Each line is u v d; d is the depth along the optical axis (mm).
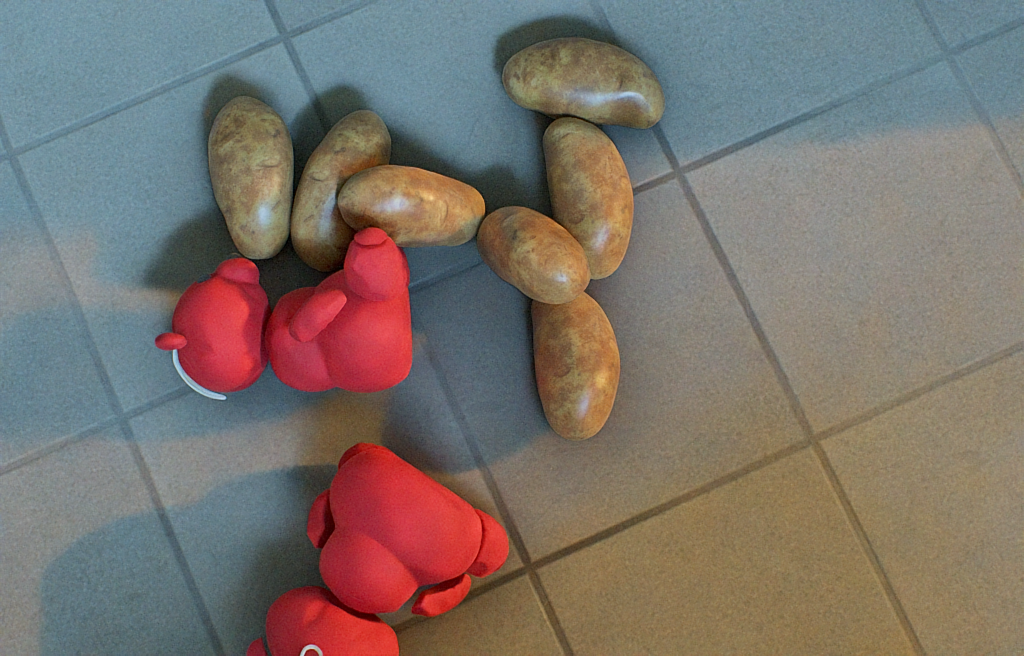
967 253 1535
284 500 1505
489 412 1516
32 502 1509
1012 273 1531
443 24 1589
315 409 1520
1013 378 1512
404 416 1517
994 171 1550
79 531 1503
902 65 1571
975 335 1520
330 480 1507
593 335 1473
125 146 1572
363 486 1405
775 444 1505
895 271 1533
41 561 1499
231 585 1491
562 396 1461
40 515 1507
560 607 1481
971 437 1502
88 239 1556
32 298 1546
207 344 1445
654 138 1563
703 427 1509
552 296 1455
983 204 1544
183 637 1483
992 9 1580
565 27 1586
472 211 1504
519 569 1488
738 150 1559
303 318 1431
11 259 1554
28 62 1591
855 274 1534
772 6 1586
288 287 1543
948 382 1512
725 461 1503
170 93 1582
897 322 1524
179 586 1492
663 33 1583
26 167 1571
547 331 1485
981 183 1548
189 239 1554
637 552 1489
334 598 1440
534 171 1559
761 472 1500
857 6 1584
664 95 1571
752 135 1561
